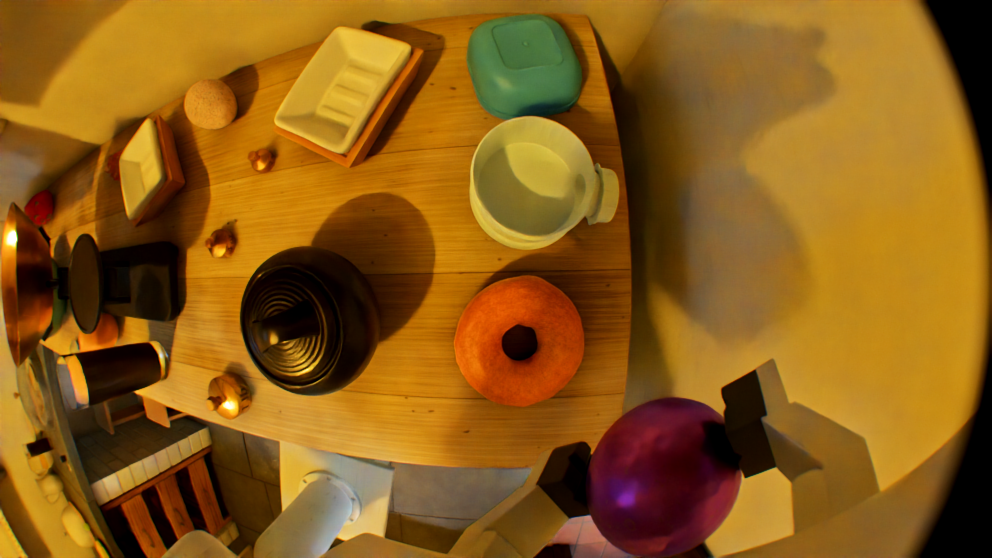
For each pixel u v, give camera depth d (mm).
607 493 54
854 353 59
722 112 166
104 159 397
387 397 285
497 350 236
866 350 50
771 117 114
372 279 287
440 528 1146
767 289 141
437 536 1149
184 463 1186
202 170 332
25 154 303
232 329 321
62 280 287
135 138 307
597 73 242
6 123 189
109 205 386
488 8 254
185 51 258
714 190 199
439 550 1147
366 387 289
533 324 231
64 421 609
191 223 335
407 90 279
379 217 285
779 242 127
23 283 189
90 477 681
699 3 142
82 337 307
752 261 157
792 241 114
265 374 219
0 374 541
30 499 484
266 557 290
